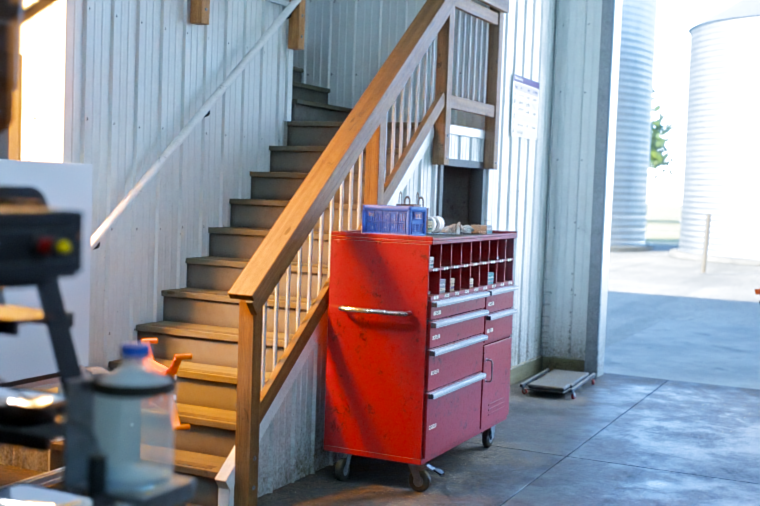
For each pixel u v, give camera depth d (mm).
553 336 10007
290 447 5970
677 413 8319
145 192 6547
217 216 7253
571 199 9889
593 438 7359
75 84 5942
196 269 6942
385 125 6568
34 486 2725
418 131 7086
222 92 7014
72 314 2413
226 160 7310
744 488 6224
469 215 8459
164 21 6585
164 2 6574
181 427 4250
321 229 6037
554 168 9924
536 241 9726
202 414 5878
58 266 1828
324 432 6028
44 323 2443
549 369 9669
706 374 10219
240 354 5387
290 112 7986
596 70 9746
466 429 6334
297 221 5618
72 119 5932
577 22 9804
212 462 5623
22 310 2422
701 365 10760
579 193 9855
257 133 7640
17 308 2455
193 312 6670
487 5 8421
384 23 8817
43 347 5037
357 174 7508
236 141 7406
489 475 6302
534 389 8788
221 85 7037
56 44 5842
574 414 8137
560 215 9935
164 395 1971
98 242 6020
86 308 5294
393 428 5844
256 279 5320
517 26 8866
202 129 7028
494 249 6694
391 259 5811
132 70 6371
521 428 7587
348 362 5947
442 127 7436
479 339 6353
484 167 8376
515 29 8864
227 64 7254
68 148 5887
